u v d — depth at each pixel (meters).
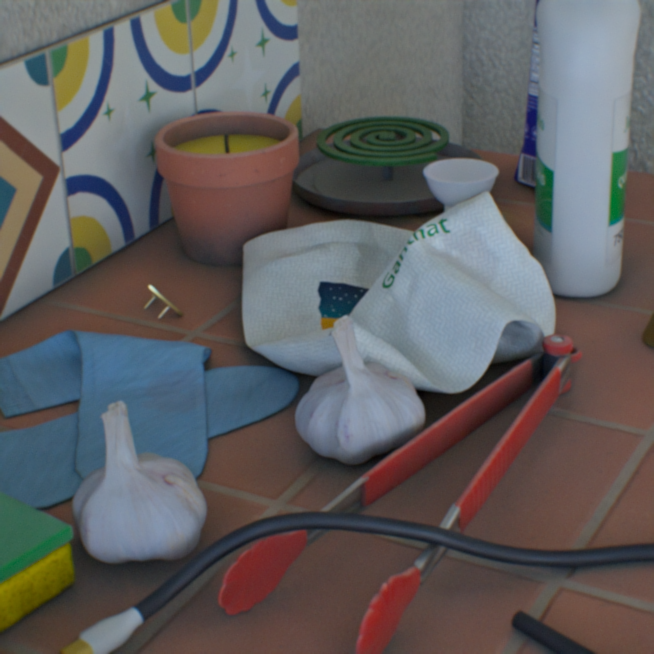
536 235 0.888
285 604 0.612
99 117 0.926
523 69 1.425
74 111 0.902
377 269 0.896
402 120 1.089
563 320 0.855
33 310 0.891
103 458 0.718
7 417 0.769
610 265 0.875
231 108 1.066
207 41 1.021
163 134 0.944
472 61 1.448
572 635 0.587
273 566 0.619
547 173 0.856
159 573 0.635
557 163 0.847
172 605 0.614
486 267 0.792
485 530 0.658
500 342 0.786
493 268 0.792
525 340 0.775
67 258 0.923
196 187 0.914
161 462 0.635
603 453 0.716
